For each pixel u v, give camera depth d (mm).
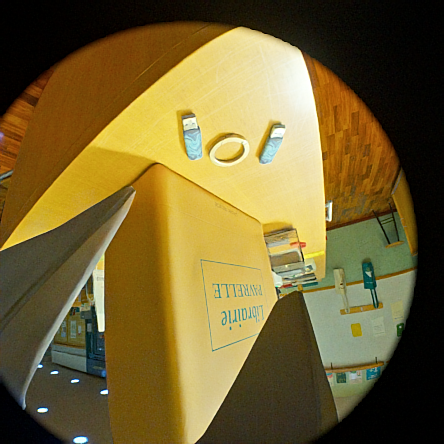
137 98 142
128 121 160
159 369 160
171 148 196
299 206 352
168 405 147
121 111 151
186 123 162
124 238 233
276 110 161
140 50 163
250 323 253
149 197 205
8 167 1259
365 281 2839
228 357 205
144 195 215
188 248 209
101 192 253
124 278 220
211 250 238
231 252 272
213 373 184
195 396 160
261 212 362
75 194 249
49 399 3773
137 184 228
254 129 181
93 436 2462
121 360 205
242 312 248
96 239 50
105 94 183
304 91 142
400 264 2581
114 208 53
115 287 232
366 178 1884
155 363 165
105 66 212
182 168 227
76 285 58
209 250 235
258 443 55
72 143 208
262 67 124
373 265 2833
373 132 1245
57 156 234
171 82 132
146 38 165
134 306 200
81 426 2739
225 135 185
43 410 3151
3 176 1298
